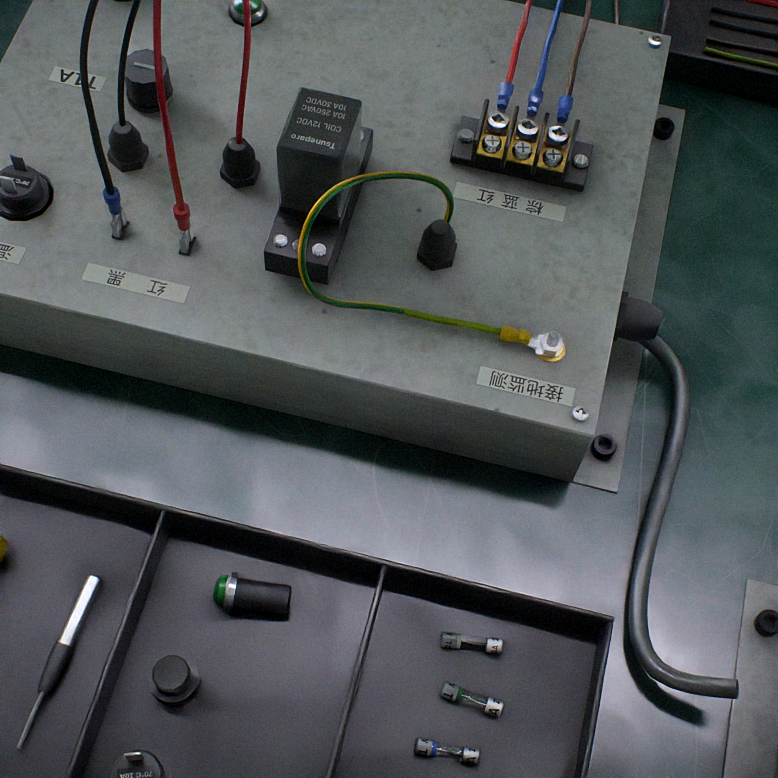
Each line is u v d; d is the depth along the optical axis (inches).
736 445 17.28
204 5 18.48
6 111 17.38
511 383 15.77
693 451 17.21
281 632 15.66
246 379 16.50
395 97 17.84
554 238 16.84
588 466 16.97
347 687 15.38
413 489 16.74
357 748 15.04
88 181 16.90
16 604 15.66
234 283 16.26
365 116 17.66
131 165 16.91
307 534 16.36
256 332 15.94
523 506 16.70
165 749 14.93
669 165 19.44
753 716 15.49
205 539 16.18
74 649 15.43
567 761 15.10
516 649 15.71
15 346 17.38
